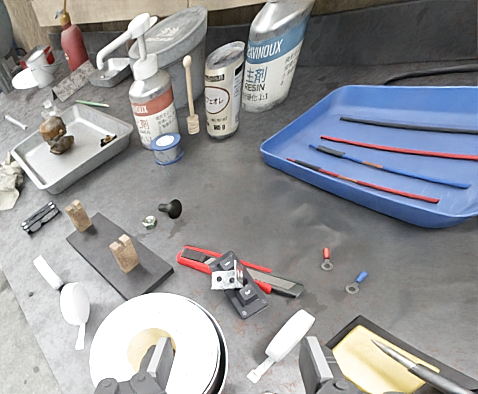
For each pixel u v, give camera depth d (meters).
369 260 0.252
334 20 0.367
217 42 0.504
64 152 0.576
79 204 0.373
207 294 0.305
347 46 0.370
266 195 0.333
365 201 0.268
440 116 0.286
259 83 0.377
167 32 0.450
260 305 0.260
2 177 0.550
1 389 1.435
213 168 0.389
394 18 0.331
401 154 0.285
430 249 0.237
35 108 0.812
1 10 0.984
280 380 0.239
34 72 0.849
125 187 0.441
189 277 0.322
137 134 0.508
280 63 0.354
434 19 0.312
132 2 0.582
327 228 0.283
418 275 0.231
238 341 0.270
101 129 0.560
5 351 1.540
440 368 0.196
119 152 0.496
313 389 0.121
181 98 0.482
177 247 0.348
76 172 0.481
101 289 0.363
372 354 0.206
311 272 0.269
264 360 0.252
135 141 0.498
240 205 0.341
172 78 0.453
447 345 0.204
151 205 0.399
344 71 0.378
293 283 0.264
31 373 1.406
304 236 0.289
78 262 0.401
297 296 0.265
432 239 0.240
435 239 0.239
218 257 0.309
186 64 0.360
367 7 0.343
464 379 0.190
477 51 0.304
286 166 0.322
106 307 0.347
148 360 0.166
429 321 0.214
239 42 0.329
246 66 0.379
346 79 0.370
